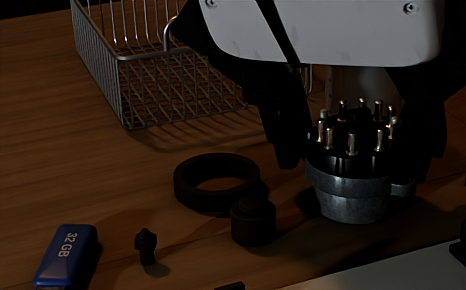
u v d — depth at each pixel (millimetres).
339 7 353
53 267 387
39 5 1689
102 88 550
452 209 434
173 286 388
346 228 423
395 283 365
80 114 537
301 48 378
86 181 468
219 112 533
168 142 503
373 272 372
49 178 472
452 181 457
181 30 417
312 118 524
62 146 503
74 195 456
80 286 390
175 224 430
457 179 459
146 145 501
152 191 457
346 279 368
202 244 415
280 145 432
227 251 409
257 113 532
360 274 371
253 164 460
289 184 459
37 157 492
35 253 413
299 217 432
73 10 593
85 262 397
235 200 439
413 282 365
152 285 389
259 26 376
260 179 465
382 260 379
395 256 382
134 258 407
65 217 438
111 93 528
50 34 654
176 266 401
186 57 605
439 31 354
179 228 427
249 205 408
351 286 364
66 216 439
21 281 394
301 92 442
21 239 423
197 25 411
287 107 427
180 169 457
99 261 406
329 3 353
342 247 409
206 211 439
